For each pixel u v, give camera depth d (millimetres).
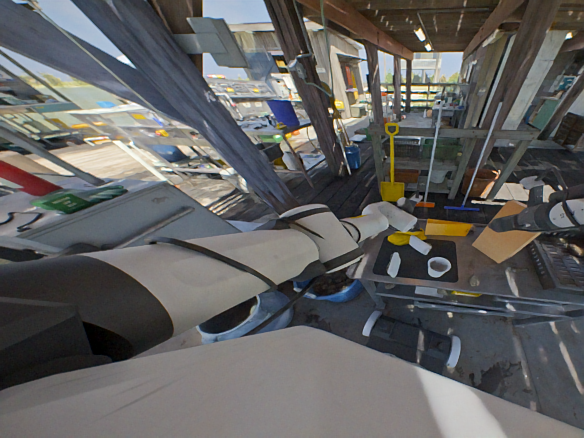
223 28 703
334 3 1974
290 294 1379
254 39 5452
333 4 1961
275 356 51
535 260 678
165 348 1105
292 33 1598
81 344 74
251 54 5741
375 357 60
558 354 1079
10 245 640
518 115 3392
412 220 451
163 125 2176
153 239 122
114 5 586
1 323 55
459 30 3465
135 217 707
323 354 56
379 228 391
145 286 97
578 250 708
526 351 1091
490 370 1020
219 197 2491
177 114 931
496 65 2733
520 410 52
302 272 222
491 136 1637
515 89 1727
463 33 3698
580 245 762
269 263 167
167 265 110
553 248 754
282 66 7061
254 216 2151
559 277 641
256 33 5332
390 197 2360
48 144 4463
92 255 98
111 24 605
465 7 2463
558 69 5820
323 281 1304
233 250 147
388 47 3941
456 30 3470
